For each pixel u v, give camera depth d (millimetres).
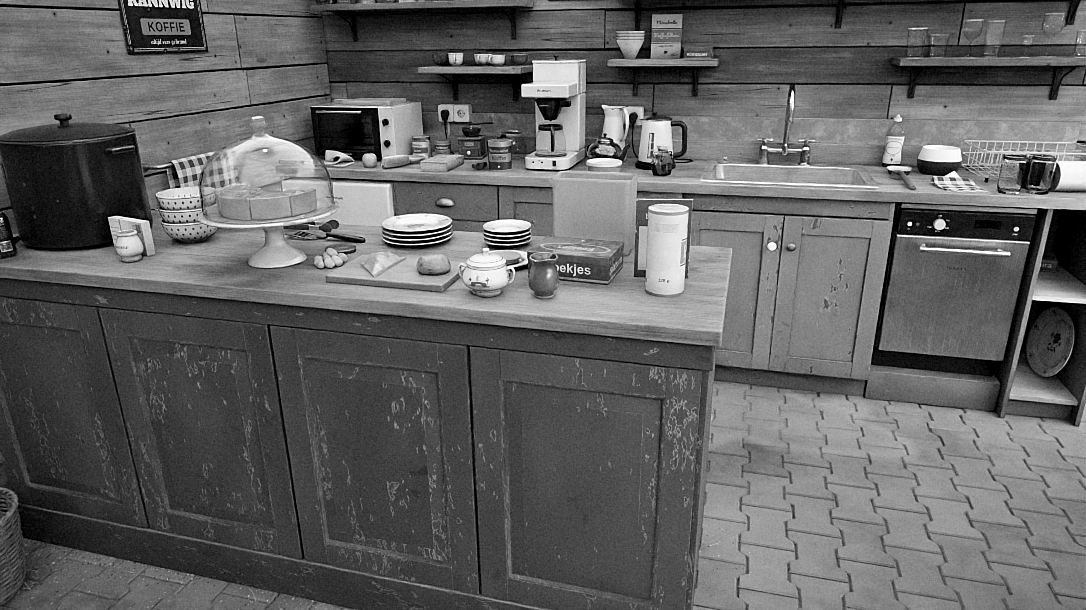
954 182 2794
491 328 1563
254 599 2023
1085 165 2617
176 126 2863
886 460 2635
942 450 2692
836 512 2353
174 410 1914
